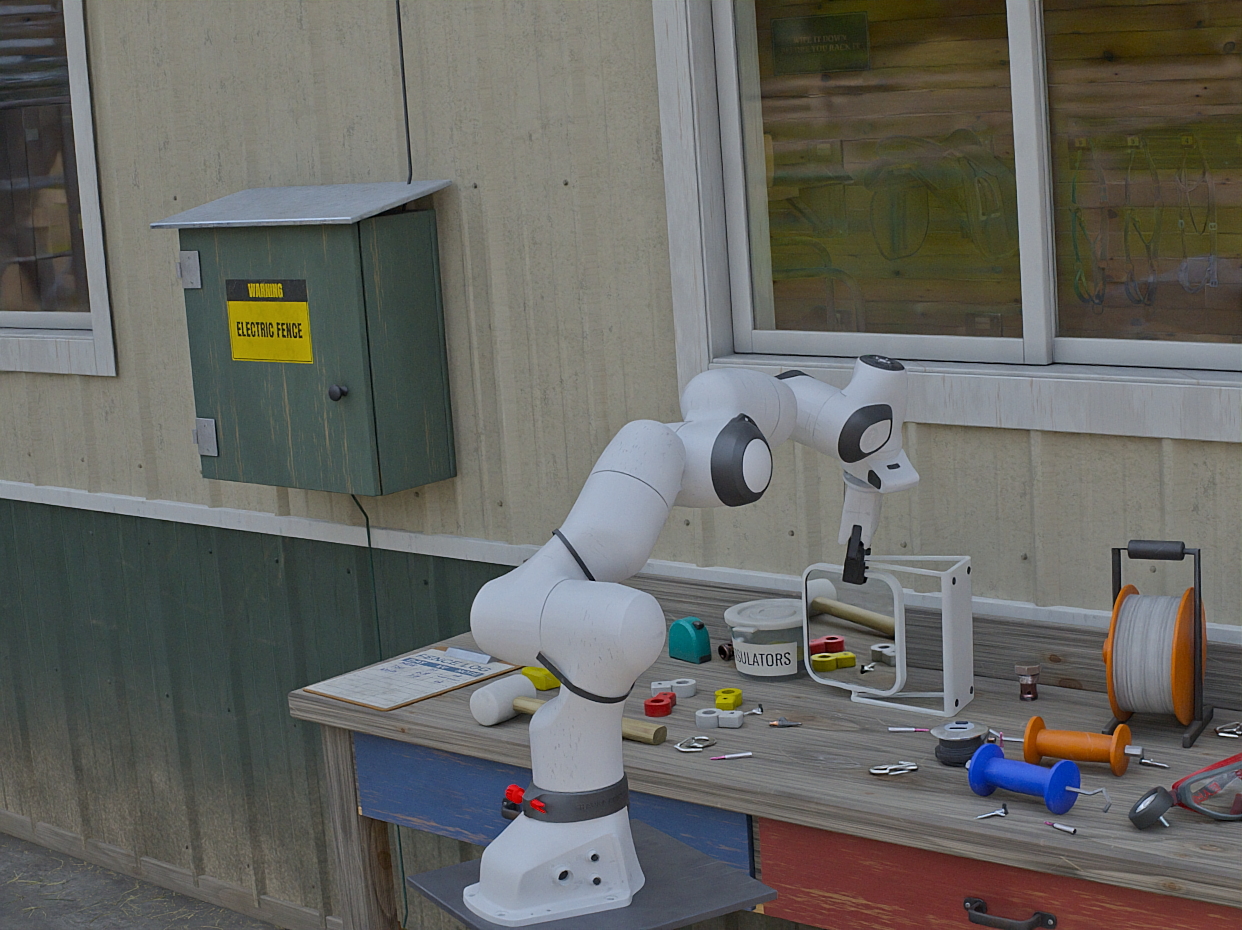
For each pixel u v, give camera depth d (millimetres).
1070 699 3218
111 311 4797
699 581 3732
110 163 4704
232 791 4831
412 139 4067
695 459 2696
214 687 4795
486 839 3364
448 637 4250
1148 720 3083
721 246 3668
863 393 3051
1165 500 3151
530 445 4011
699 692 3410
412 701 3456
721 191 3658
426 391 4045
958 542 3428
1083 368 3267
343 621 4457
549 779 2538
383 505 4310
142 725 5014
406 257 3981
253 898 4835
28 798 5399
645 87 3675
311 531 4438
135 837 5103
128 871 5159
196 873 4963
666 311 3738
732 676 3487
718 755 3086
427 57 4002
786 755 3062
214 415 4231
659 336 3756
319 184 4233
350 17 4118
